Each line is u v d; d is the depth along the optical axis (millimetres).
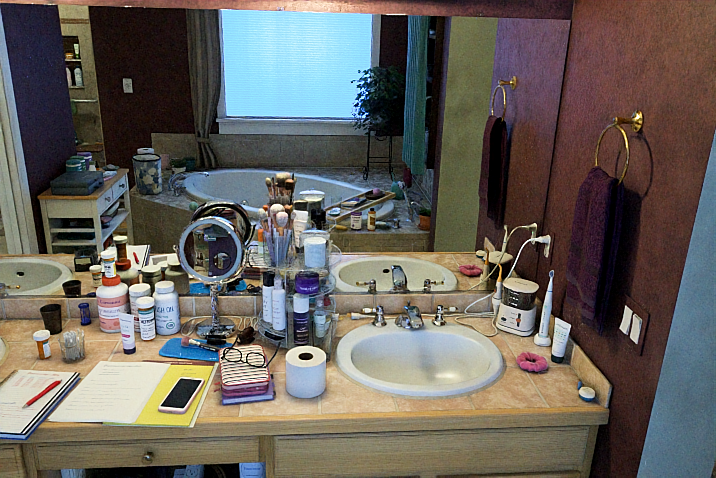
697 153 1274
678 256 1339
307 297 1821
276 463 1625
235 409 1597
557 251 1973
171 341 1909
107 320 1939
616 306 1604
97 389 1659
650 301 1447
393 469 1661
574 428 1670
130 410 1564
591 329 1742
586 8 1768
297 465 1629
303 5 1783
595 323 1665
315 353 1686
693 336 1382
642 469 1502
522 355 1859
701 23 1260
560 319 1951
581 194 1605
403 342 1995
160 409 1559
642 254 1481
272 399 1641
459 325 2037
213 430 1549
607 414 1639
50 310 1956
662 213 1398
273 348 1896
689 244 1303
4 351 1819
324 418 1570
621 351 1579
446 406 1635
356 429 1586
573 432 1671
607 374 1652
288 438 1601
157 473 2046
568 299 1723
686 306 1353
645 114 1466
